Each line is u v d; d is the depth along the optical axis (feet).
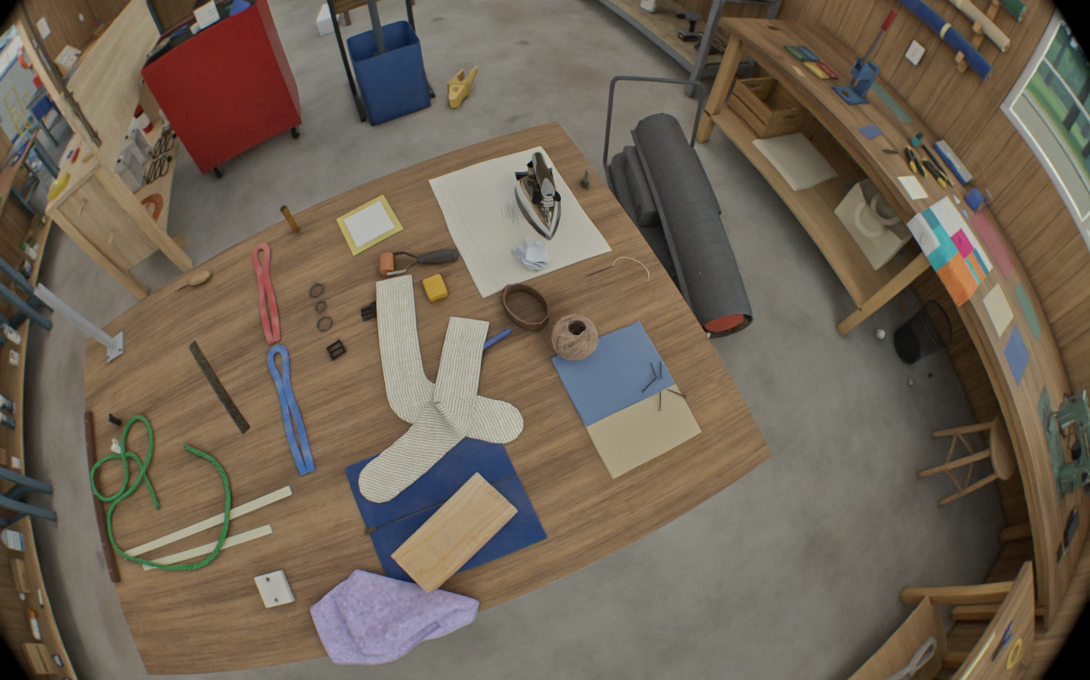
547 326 3.021
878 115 4.527
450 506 2.264
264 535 2.356
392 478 2.570
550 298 3.104
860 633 4.095
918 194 3.901
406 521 2.482
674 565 4.715
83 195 3.628
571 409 2.802
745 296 4.435
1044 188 2.804
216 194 6.828
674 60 8.668
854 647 4.008
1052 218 2.819
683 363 2.943
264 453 2.590
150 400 2.659
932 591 3.609
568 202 3.438
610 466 2.659
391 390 2.797
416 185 3.488
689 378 2.901
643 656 4.236
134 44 4.074
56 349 5.373
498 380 2.864
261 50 5.209
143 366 2.768
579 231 3.333
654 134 5.352
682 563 4.723
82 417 4.912
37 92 6.228
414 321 2.992
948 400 5.560
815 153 6.627
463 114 7.544
